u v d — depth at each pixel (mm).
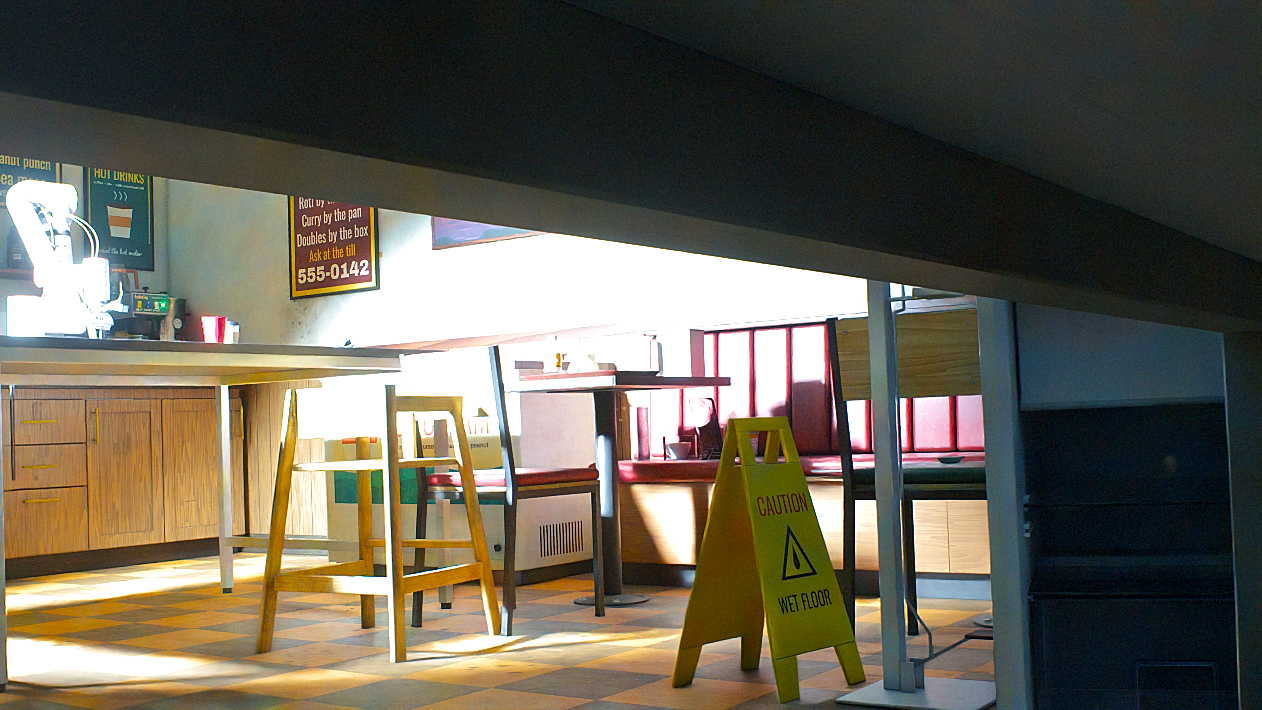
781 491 3001
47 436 6057
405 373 4129
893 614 2843
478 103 258
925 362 3157
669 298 5490
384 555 5498
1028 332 2167
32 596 5254
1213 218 650
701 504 4783
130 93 196
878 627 3770
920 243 421
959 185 450
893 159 409
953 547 4235
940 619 3868
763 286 5235
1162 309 682
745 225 338
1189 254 703
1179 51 339
